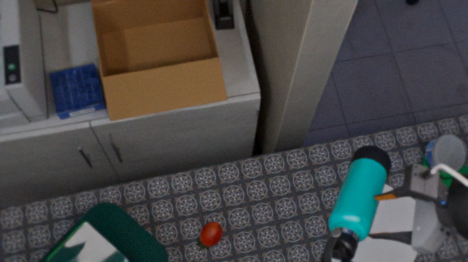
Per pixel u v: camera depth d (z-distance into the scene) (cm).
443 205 82.2
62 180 198.9
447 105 248.7
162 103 152.7
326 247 91.4
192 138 186.7
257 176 158.6
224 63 171.3
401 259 151.2
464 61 257.3
